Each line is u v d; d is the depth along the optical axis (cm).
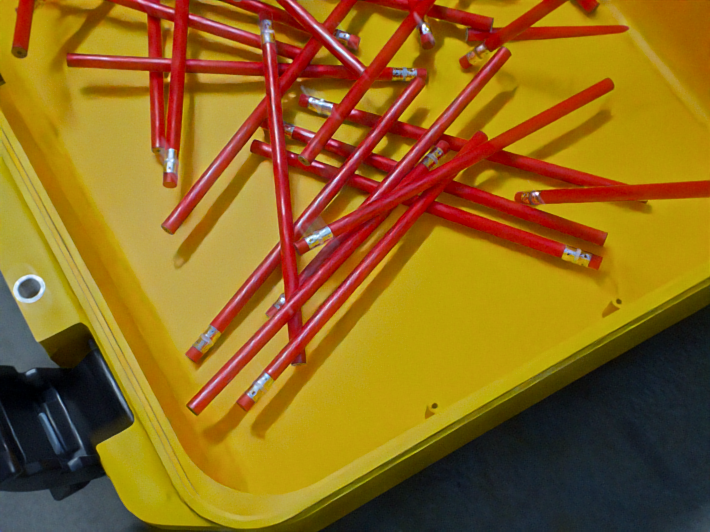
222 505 32.0
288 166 49.9
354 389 45.3
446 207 47.9
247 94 51.6
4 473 30.5
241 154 50.2
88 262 37.6
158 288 47.3
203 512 30.9
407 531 44.1
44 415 35.1
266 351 46.0
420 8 50.3
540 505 44.5
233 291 47.2
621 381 46.9
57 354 35.1
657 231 48.6
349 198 49.2
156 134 49.3
